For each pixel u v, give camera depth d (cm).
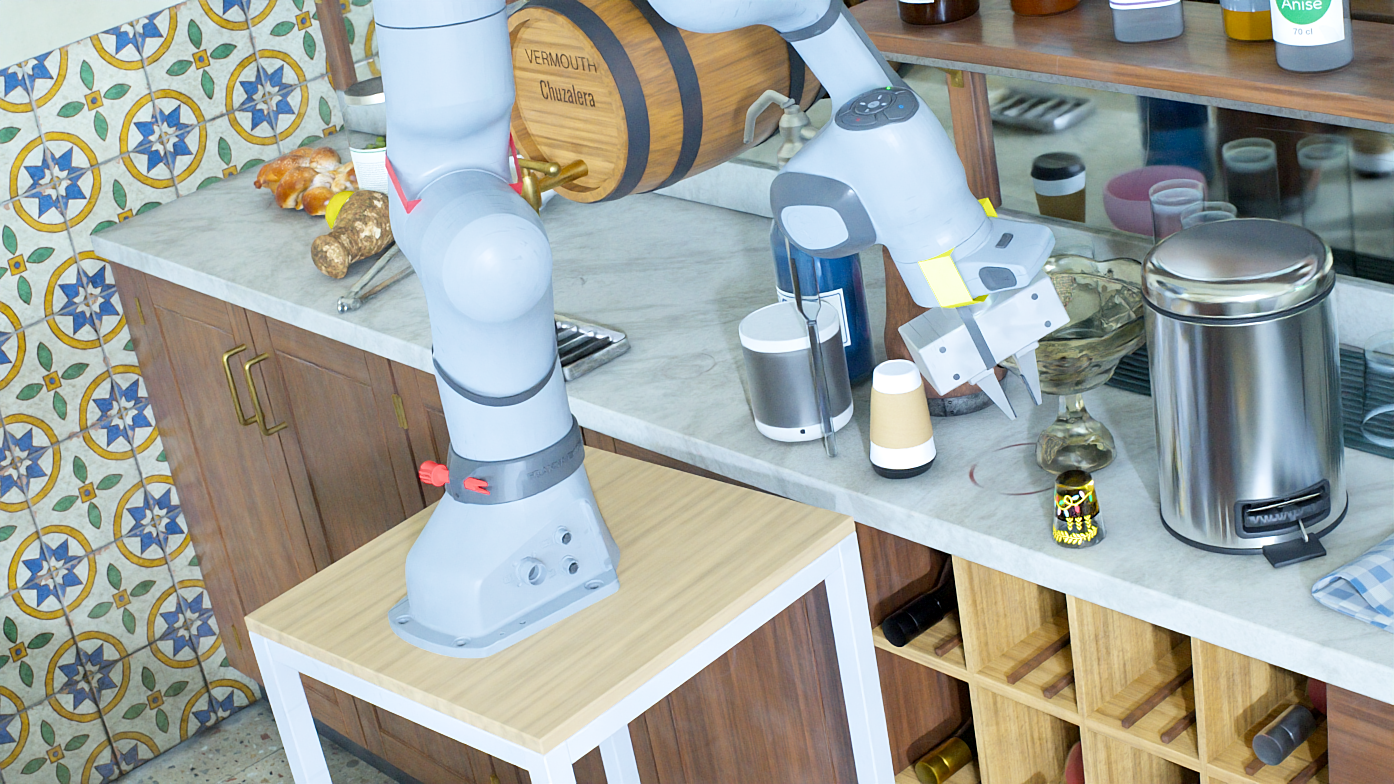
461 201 176.5
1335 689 174.7
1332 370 182.8
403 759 324.7
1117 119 234.1
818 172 180.5
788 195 182.1
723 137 250.4
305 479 310.6
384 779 342.8
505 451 187.7
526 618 188.8
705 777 258.4
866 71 186.4
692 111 244.3
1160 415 188.1
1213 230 188.3
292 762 205.8
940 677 235.8
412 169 183.2
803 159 182.0
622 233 289.5
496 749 177.7
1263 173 221.7
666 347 251.6
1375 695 168.9
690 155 248.5
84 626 346.1
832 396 221.0
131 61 332.1
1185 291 179.3
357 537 305.4
